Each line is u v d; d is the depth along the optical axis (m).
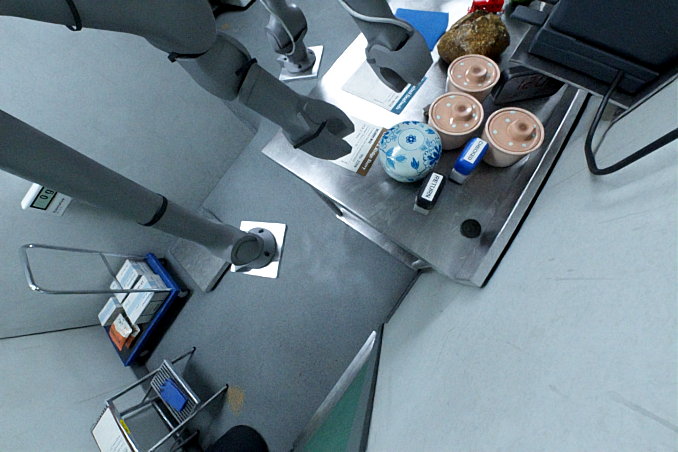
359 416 0.438
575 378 0.122
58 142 0.155
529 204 0.366
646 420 0.078
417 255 0.439
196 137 1.401
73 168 0.163
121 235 1.319
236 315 1.430
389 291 1.277
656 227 0.126
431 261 0.428
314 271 1.397
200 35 0.212
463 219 0.434
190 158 1.446
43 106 0.748
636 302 0.113
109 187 0.194
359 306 1.290
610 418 0.091
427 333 0.449
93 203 0.191
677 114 0.152
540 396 0.136
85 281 1.254
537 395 0.138
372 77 0.568
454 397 0.225
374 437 0.338
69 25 0.139
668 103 0.168
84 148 0.944
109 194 0.195
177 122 1.252
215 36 0.229
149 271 1.437
